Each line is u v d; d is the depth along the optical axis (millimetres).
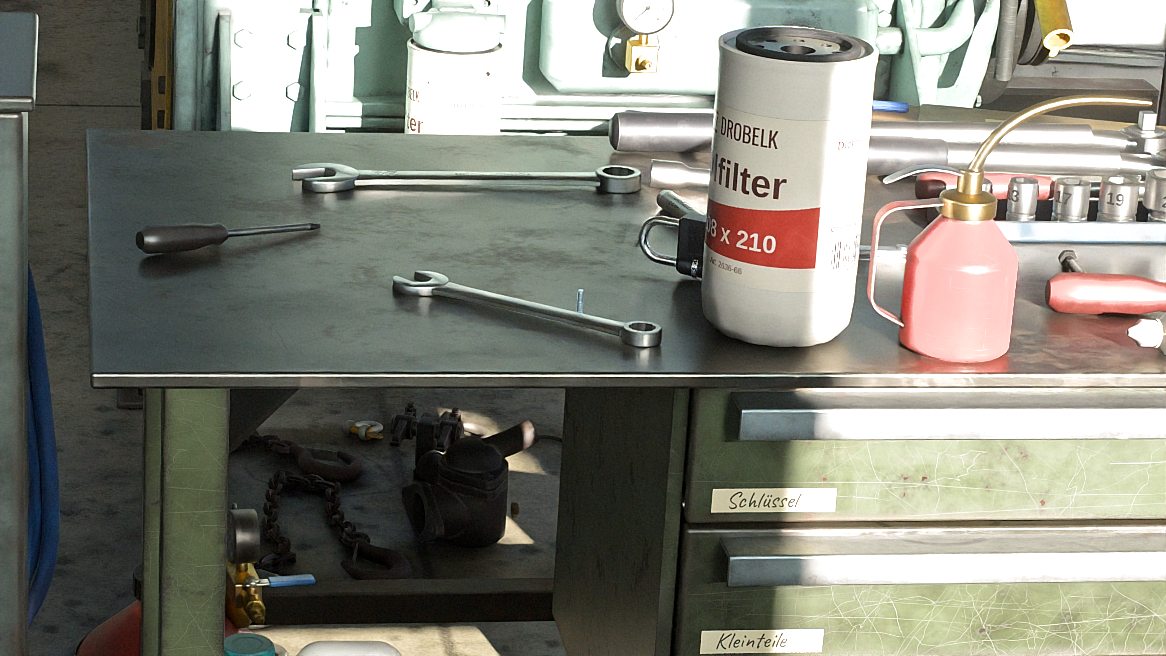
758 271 2064
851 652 2182
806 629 2169
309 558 3894
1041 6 3606
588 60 3523
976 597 2183
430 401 4469
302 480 4101
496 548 3961
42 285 4871
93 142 2485
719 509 2127
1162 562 2160
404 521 4029
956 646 2194
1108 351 2130
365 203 2365
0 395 2150
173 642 2105
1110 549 2155
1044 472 2159
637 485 2240
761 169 2042
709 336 2109
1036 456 2153
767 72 2021
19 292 2128
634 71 3456
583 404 2474
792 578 2116
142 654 2600
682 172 2442
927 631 2186
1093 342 2147
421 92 3378
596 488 2412
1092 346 2138
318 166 2424
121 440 4247
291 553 3854
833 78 2021
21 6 6691
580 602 2485
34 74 2138
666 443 2133
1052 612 2198
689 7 3522
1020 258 2329
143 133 2520
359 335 2068
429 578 3856
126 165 2427
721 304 2089
